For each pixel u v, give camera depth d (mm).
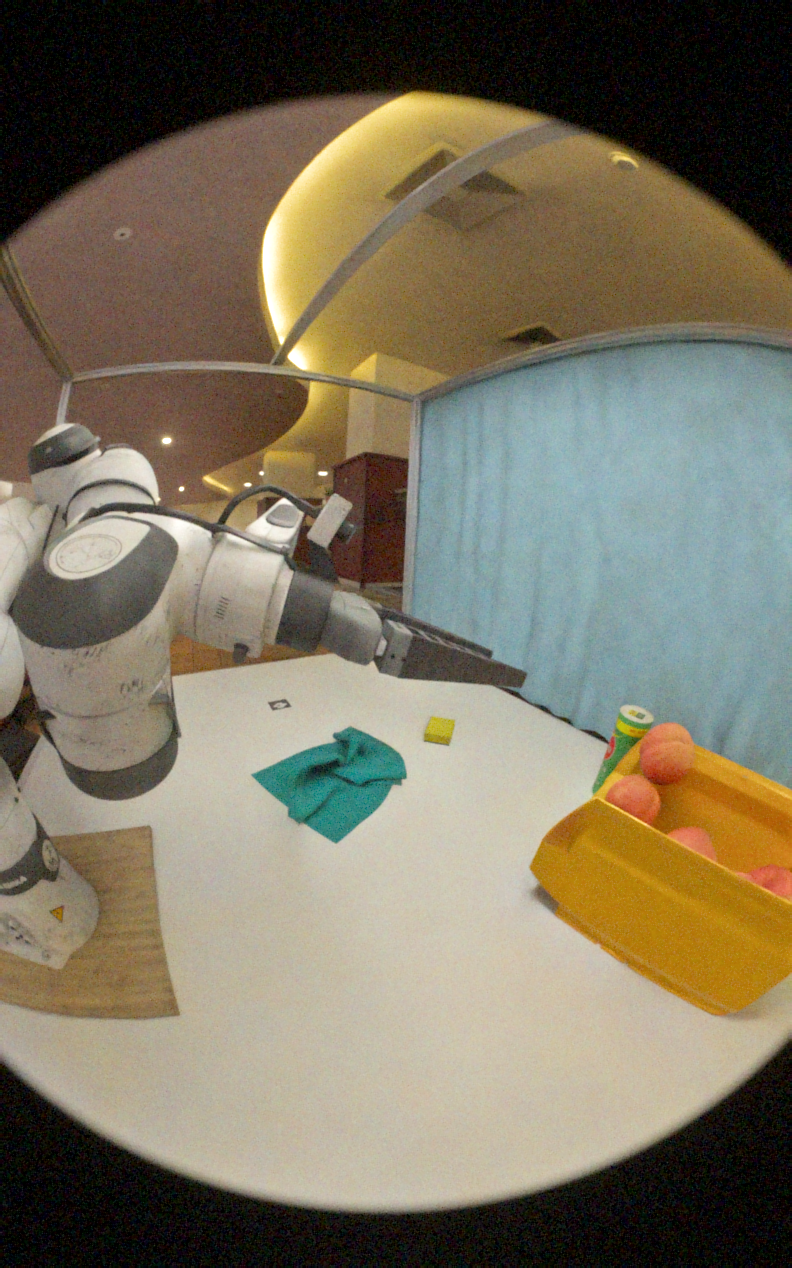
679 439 453
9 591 220
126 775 170
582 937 287
